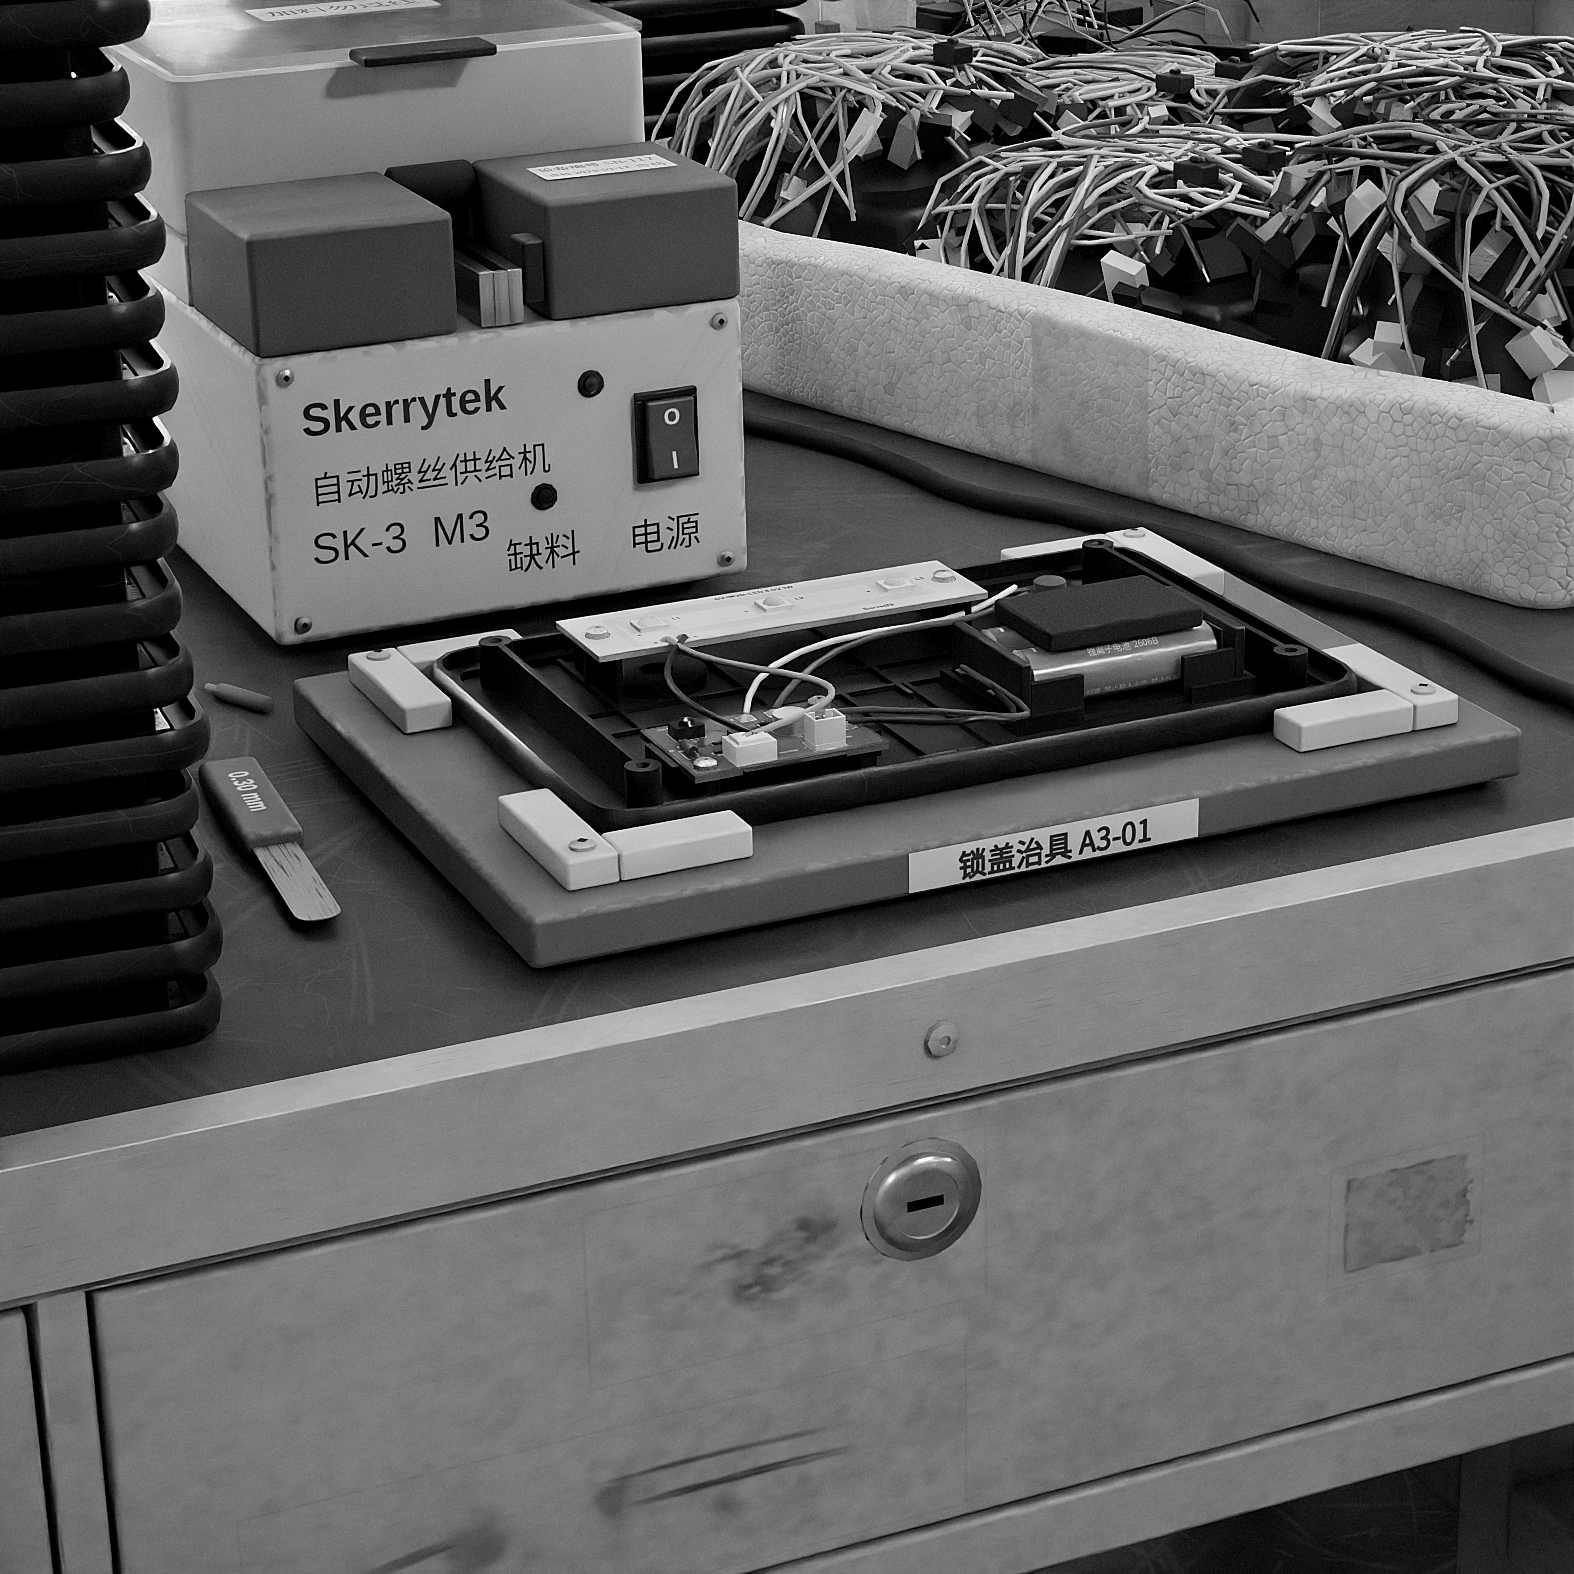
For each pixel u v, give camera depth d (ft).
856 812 2.639
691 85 4.422
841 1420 2.583
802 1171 2.502
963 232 3.771
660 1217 2.468
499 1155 2.387
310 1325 2.385
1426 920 2.635
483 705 2.778
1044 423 3.545
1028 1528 2.683
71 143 2.237
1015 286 3.596
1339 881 2.616
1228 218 3.693
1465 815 2.734
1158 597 2.820
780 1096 2.460
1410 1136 2.711
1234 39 5.624
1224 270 3.587
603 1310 2.473
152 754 2.343
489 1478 2.479
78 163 2.208
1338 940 2.609
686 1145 2.442
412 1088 2.345
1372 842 2.690
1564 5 4.852
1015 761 2.679
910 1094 2.502
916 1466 2.623
